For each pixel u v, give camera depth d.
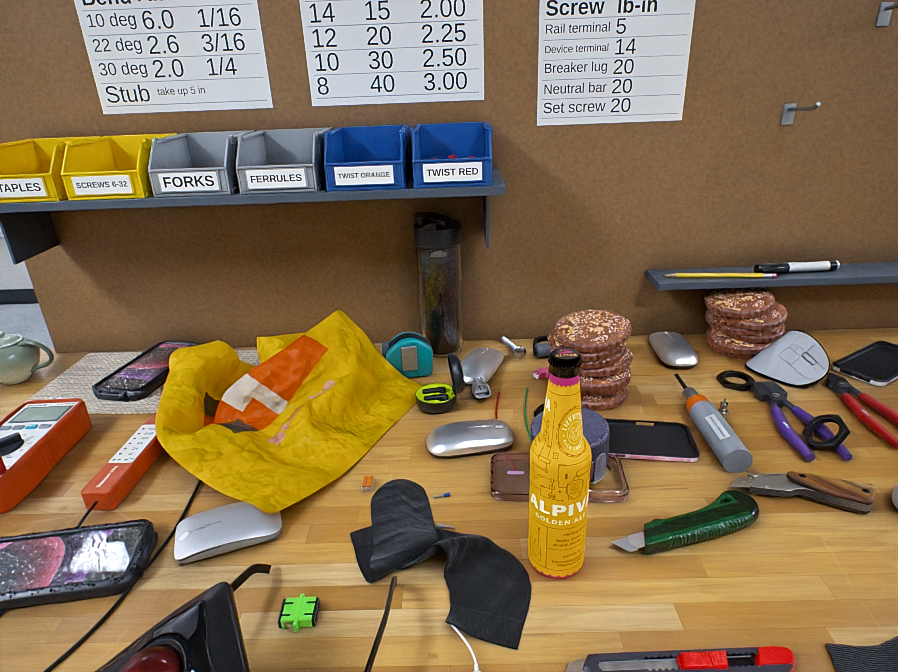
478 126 0.894
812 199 0.955
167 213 0.970
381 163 0.787
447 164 0.787
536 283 1.016
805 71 0.878
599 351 0.790
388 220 0.973
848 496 0.629
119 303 1.036
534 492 0.541
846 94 0.890
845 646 0.489
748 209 0.962
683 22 0.852
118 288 1.024
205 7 0.847
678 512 0.644
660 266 1.002
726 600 0.538
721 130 0.912
